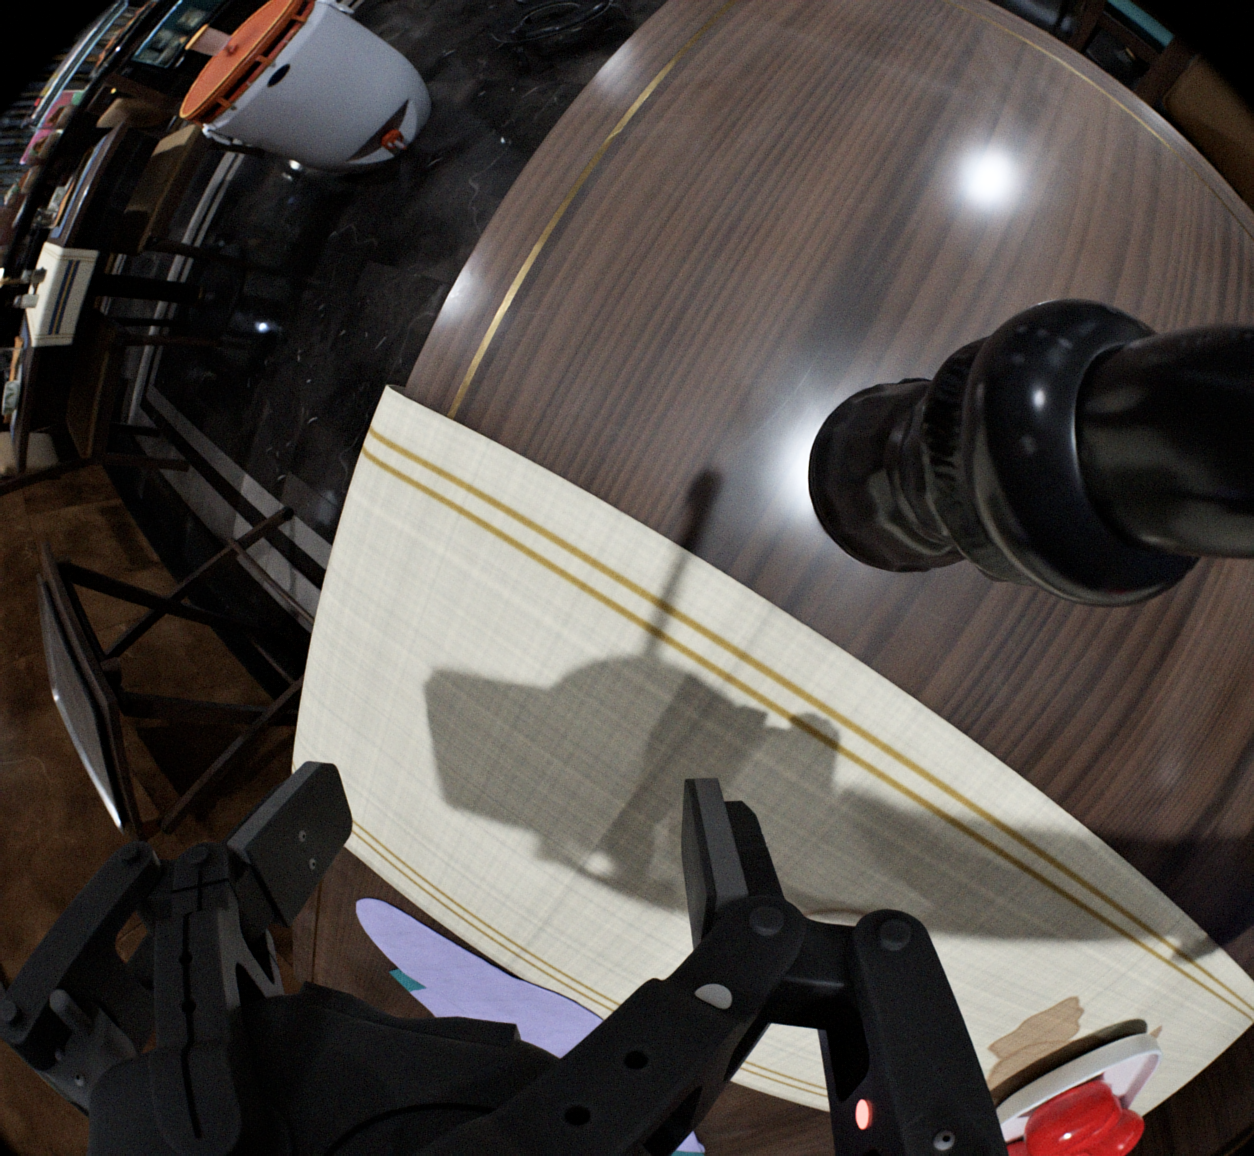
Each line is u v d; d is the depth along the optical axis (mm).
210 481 1280
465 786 206
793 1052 199
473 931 234
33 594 809
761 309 130
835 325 125
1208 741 107
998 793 141
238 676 1223
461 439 164
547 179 134
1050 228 89
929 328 116
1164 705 114
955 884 154
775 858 172
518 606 176
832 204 113
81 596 970
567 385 153
